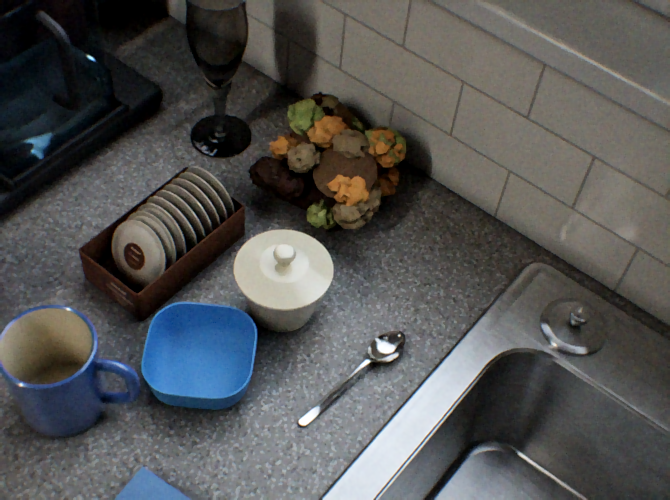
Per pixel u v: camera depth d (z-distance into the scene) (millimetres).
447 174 1021
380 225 997
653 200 857
